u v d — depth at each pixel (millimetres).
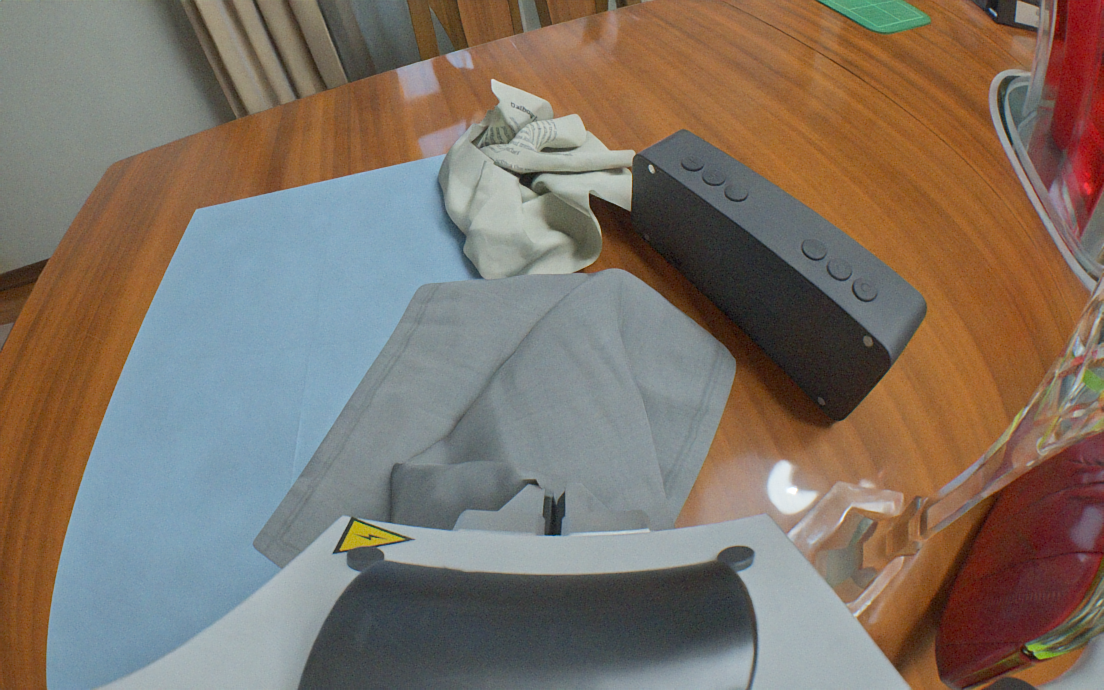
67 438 230
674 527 122
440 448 182
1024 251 109
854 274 130
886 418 119
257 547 164
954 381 104
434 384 218
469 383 213
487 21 799
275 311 287
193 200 428
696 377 177
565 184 257
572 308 186
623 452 140
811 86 310
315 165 417
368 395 222
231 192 420
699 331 192
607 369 162
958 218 165
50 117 1374
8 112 1332
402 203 342
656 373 186
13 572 141
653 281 229
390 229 323
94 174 1518
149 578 152
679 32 437
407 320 250
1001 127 177
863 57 316
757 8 438
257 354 262
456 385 214
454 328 237
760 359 173
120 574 153
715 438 154
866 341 113
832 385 132
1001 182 155
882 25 339
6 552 153
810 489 117
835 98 289
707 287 206
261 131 506
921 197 191
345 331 261
